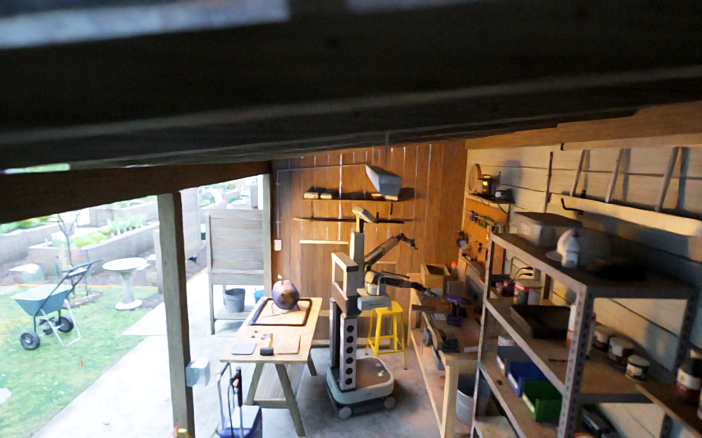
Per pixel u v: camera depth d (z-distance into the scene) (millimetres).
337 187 3980
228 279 4216
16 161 942
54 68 360
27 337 3864
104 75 362
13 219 992
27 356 3770
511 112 957
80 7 355
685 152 1340
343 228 4064
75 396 3189
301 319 3134
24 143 935
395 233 4092
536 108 957
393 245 3532
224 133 945
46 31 417
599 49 372
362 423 2977
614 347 1516
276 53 363
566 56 372
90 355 3827
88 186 1267
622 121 1610
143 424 2883
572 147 1989
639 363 1405
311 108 388
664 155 1431
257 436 2362
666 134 1379
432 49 367
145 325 4517
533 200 2473
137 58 360
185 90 367
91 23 413
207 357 3853
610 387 1371
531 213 2023
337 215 4036
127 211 10345
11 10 351
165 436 2770
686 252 1325
